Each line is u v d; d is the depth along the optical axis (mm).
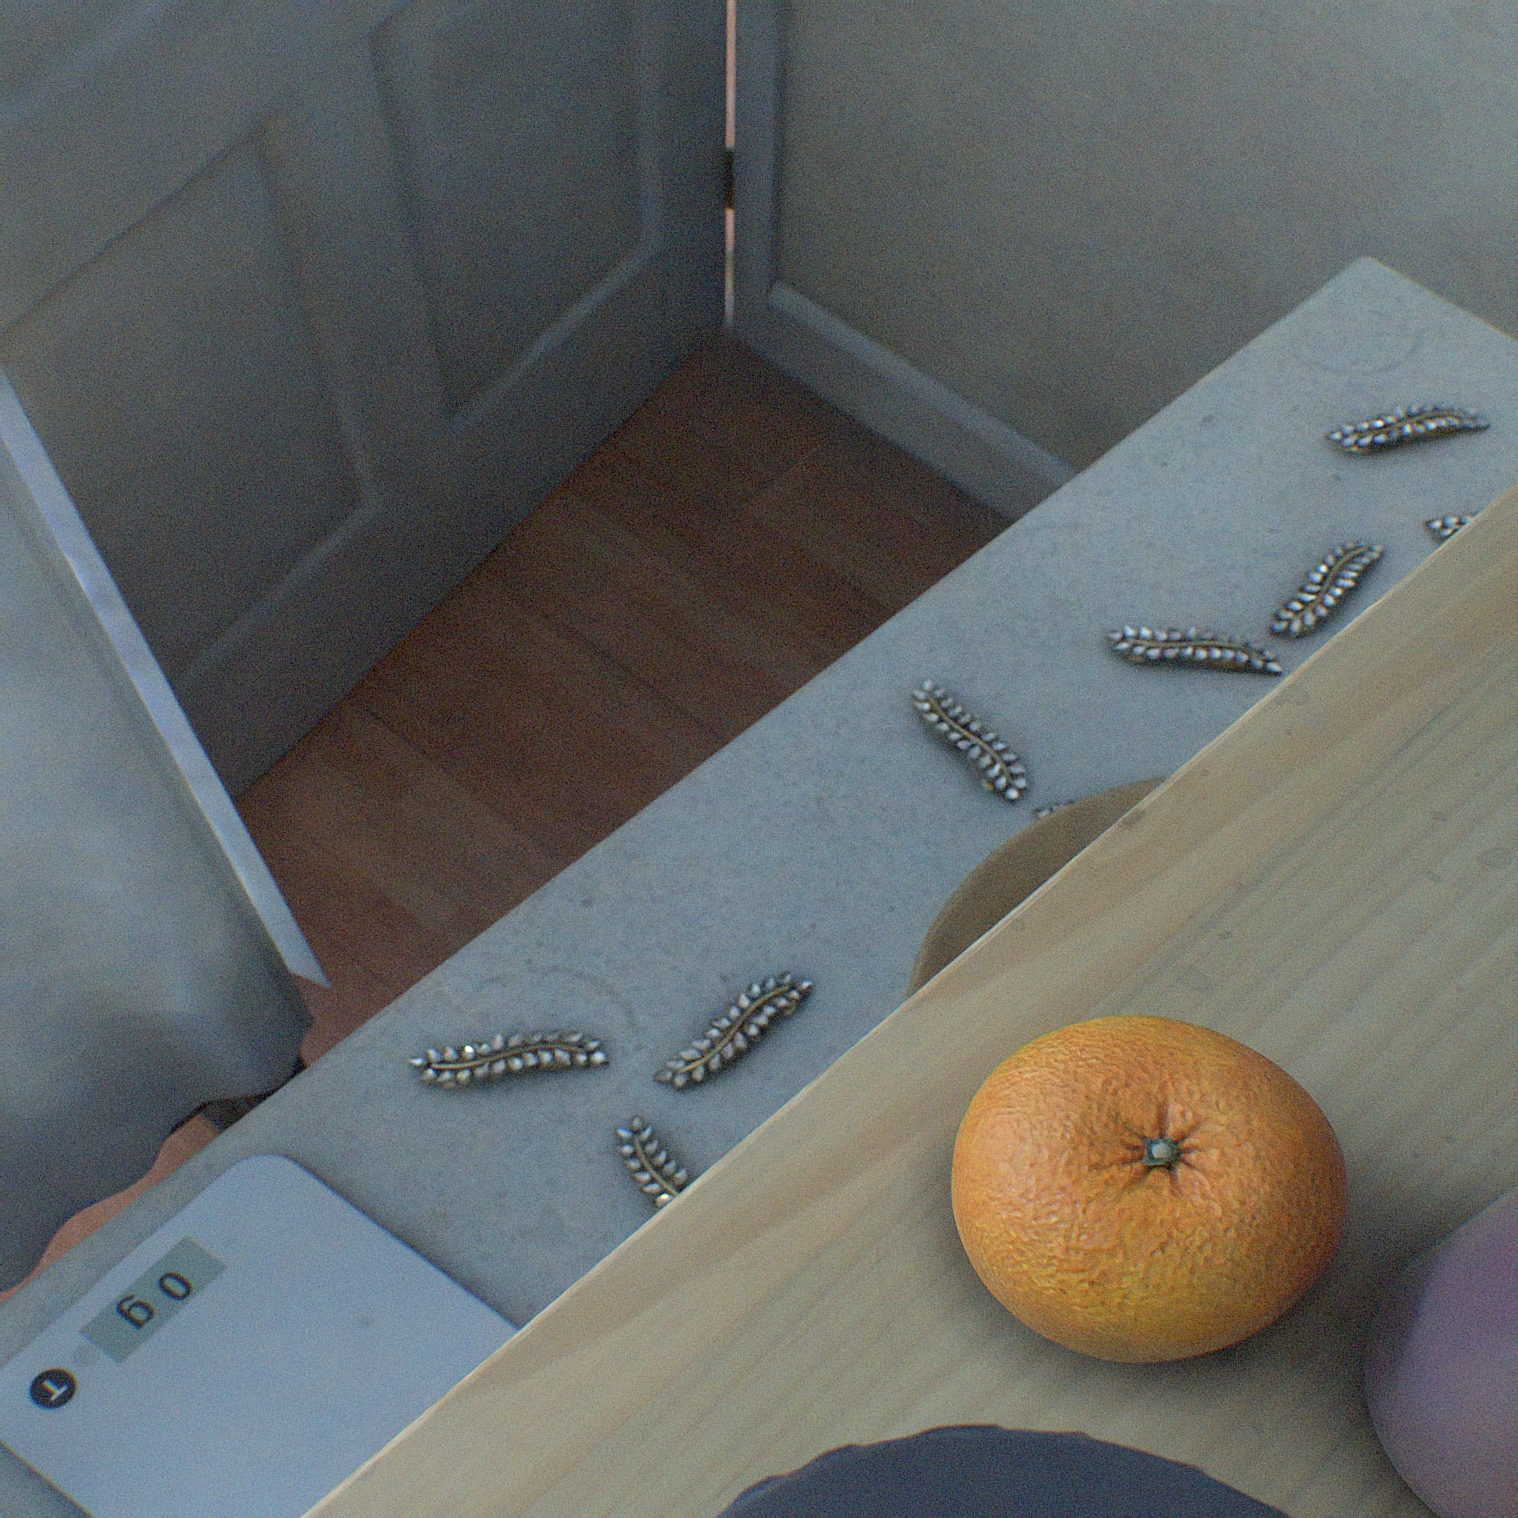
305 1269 980
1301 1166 358
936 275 2078
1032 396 2120
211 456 1720
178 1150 1948
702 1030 1056
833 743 1134
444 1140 1028
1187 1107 363
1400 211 1615
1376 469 1223
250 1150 1024
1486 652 460
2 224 1360
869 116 1964
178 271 1543
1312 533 1202
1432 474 1222
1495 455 1229
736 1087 1043
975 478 2274
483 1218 1010
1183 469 1222
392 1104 1036
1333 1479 378
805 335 2290
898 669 1156
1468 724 452
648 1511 374
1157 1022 376
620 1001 1063
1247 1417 383
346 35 1535
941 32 1813
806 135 2051
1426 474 1222
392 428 1926
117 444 1606
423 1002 1061
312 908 2064
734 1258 396
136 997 1070
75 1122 1105
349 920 2059
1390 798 443
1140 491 1214
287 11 1466
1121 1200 355
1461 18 1450
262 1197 995
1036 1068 371
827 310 2253
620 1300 392
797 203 2147
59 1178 1152
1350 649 460
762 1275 394
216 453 1723
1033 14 1723
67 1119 1096
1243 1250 351
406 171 1723
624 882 1094
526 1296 993
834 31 1907
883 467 2321
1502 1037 418
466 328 1940
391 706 2172
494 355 2011
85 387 1534
